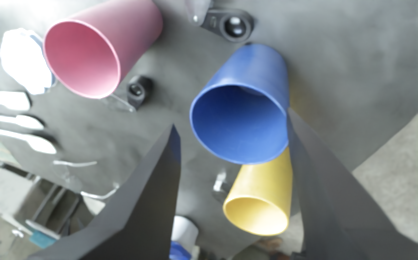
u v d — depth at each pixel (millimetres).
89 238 68
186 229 525
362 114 136
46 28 201
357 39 85
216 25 132
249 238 477
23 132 499
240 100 187
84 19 106
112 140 388
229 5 120
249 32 124
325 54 114
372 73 99
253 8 113
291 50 130
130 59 141
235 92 187
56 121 401
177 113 268
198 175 370
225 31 135
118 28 119
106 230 72
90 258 60
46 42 131
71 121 382
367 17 64
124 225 71
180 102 249
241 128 179
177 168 96
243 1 111
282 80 121
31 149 577
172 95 244
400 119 109
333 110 154
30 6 171
